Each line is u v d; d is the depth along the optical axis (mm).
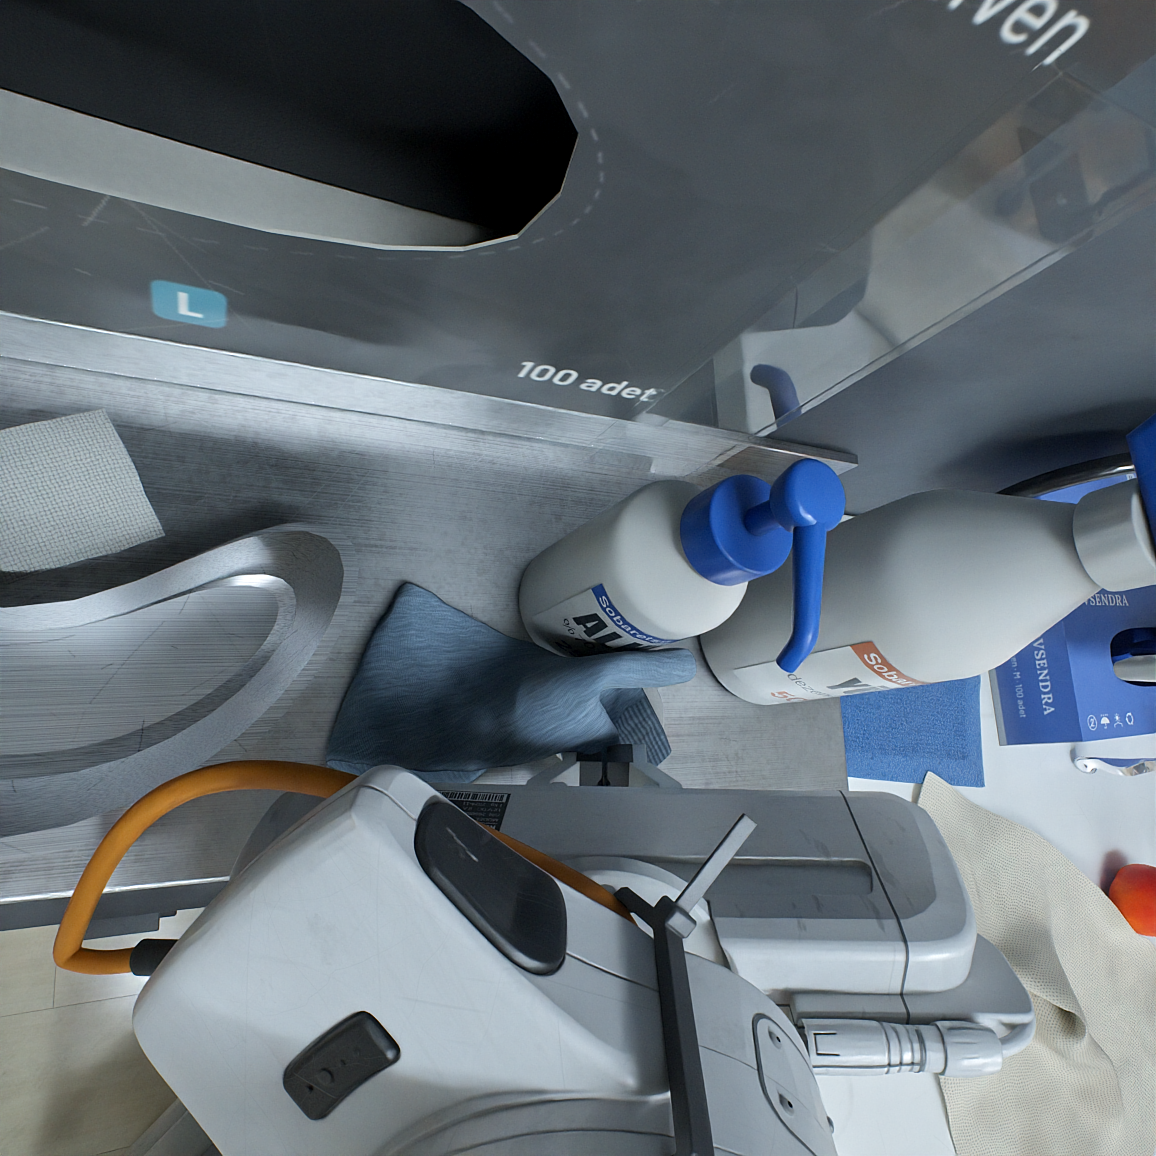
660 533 251
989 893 579
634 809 232
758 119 96
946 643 267
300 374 284
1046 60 90
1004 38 87
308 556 274
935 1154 517
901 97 94
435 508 325
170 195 141
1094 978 621
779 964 180
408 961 115
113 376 276
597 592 271
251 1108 124
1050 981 541
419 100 136
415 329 139
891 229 118
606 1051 112
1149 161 210
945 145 102
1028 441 405
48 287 121
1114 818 672
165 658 266
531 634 330
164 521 276
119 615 262
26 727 245
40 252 113
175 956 127
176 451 282
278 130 140
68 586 259
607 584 265
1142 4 84
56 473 261
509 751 272
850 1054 168
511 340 144
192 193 143
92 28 120
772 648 330
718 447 373
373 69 129
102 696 256
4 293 122
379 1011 116
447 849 123
